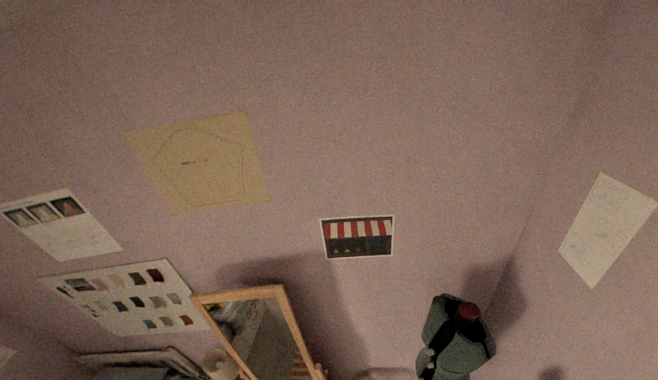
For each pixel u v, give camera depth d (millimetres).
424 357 1241
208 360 1452
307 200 842
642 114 441
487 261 1147
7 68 404
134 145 600
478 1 440
